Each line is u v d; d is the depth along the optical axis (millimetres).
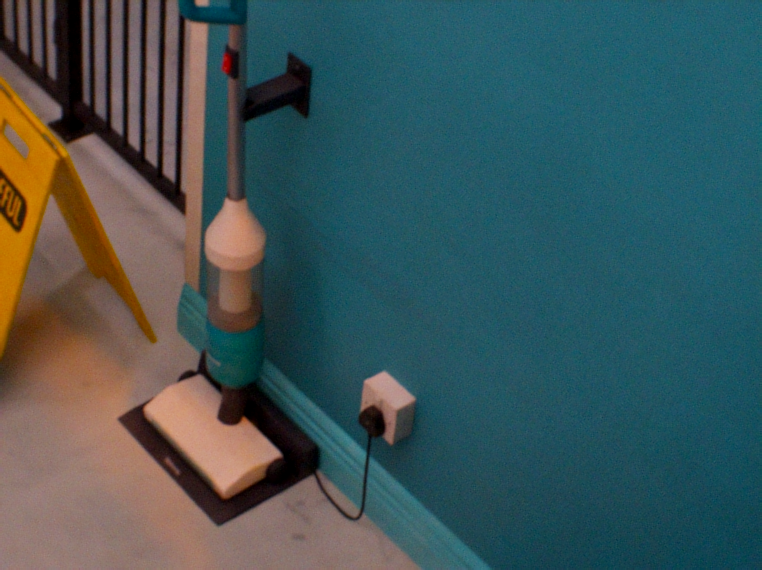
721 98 2080
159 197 3777
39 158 3012
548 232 2449
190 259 3339
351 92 2700
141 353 3404
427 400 2868
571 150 2341
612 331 2420
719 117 2095
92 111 3821
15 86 4048
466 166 2541
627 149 2251
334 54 2696
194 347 3428
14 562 2976
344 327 2988
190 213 3267
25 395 3287
